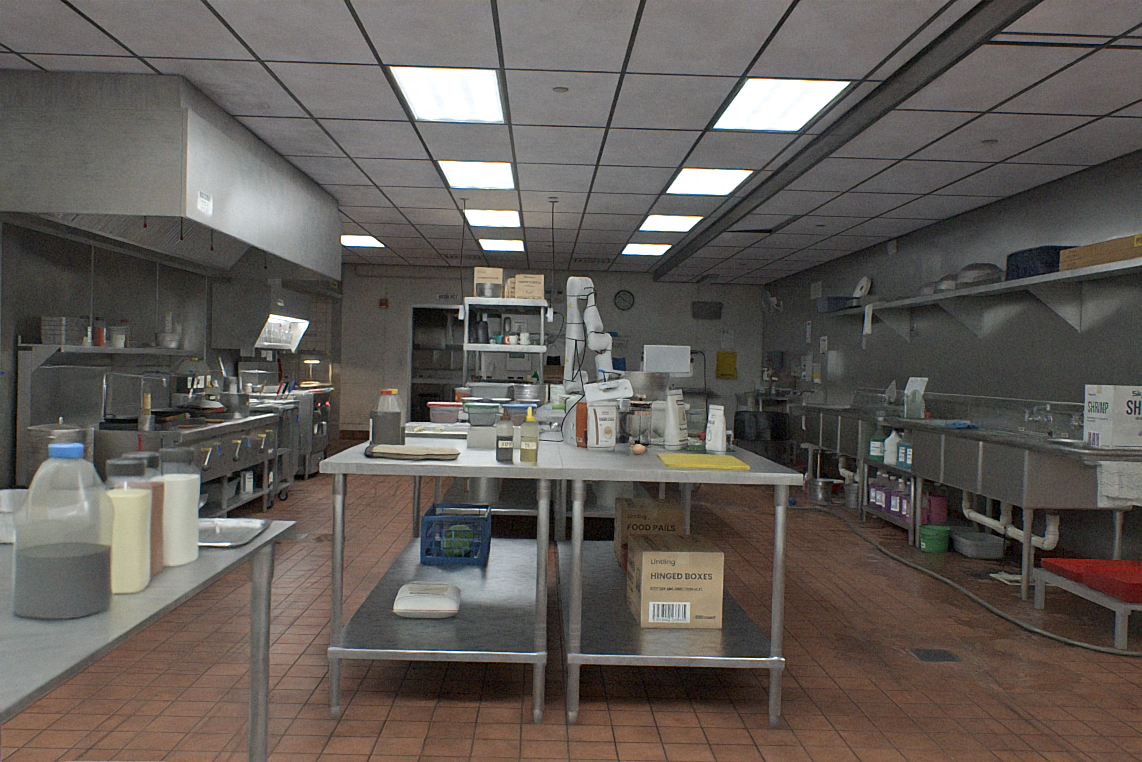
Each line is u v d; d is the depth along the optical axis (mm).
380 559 6563
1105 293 6380
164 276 8559
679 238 11898
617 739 3515
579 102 5863
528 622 4070
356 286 16137
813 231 9945
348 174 8357
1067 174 6832
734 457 4044
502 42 4803
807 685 4179
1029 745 3568
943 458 7036
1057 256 6414
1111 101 5010
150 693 3856
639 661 3645
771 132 6469
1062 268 6249
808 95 5614
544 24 4533
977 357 8230
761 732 3622
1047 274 6294
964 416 8321
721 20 4413
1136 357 6029
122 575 1564
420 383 20728
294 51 5033
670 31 4575
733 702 3940
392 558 6607
